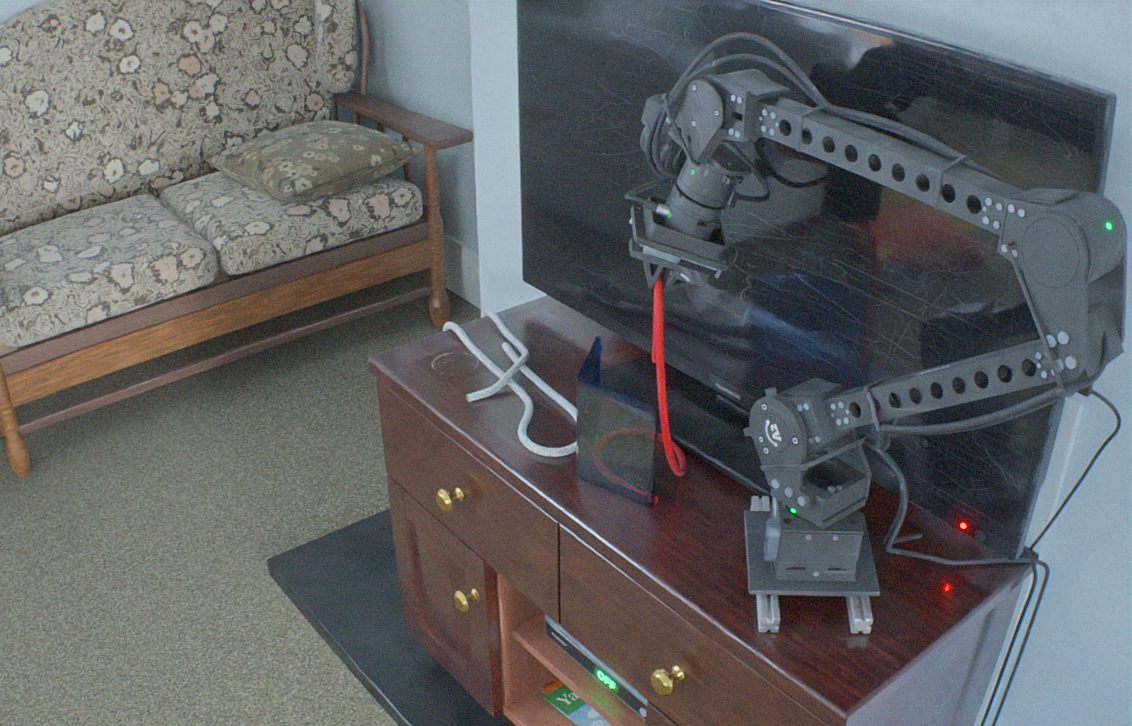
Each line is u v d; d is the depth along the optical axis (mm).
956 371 911
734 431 1394
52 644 1896
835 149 953
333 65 2961
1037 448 1048
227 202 2685
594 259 1567
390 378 1561
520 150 1632
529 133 1599
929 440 1168
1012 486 1088
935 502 1186
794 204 1228
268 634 1962
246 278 2599
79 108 2638
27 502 2297
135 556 2148
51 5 2547
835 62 1113
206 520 2264
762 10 1170
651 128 1111
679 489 1315
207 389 2744
